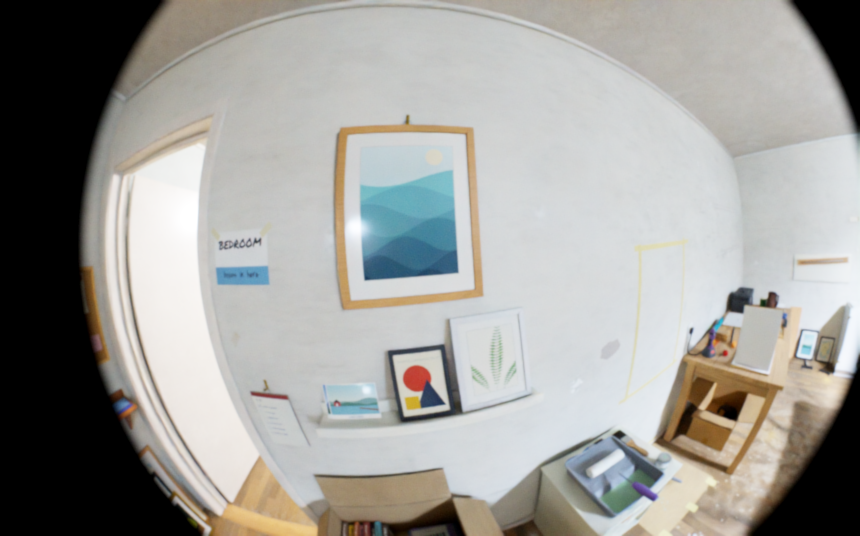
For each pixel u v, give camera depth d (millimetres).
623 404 845
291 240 473
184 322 598
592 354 755
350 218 508
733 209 1511
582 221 735
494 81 645
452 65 603
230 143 393
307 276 486
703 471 535
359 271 515
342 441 483
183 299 626
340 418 459
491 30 647
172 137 289
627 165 827
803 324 733
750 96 642
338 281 512
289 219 471
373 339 535
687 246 1012
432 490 523
